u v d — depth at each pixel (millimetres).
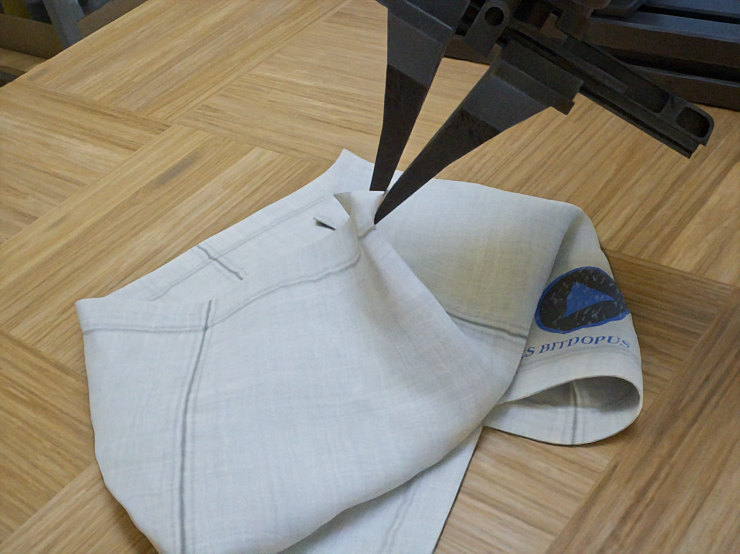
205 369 387
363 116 565
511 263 409
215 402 370
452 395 356
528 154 504
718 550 313
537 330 394
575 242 429
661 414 359
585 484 342
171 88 639
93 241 518
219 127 587
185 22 718
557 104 322
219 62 656
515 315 392
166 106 621
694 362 375
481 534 334
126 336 415
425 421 355
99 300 431
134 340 413
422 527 338
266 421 361
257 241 488
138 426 373
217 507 332
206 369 387
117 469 360
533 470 351
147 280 477
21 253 522
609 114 518
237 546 323
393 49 332
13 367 450
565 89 338
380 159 353
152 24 727
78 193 559
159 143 586
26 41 2073
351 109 574
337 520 347
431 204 448
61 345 456
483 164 505
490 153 511
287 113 585
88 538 365
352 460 346
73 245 519
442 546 333
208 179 544
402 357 365
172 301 463
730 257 416
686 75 504
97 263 502
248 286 412
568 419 361
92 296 481
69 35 1850
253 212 511
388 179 356
